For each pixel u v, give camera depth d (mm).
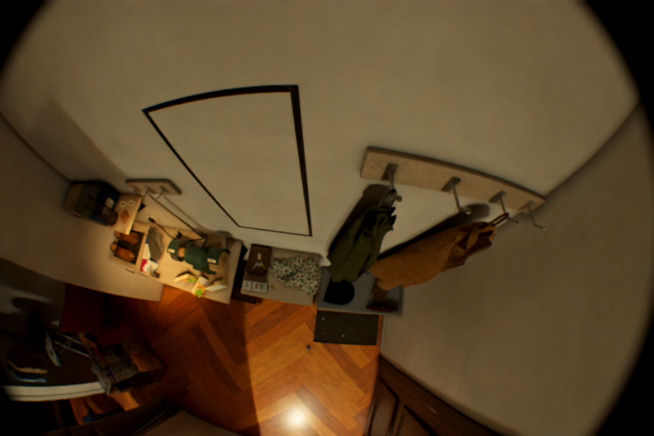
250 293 1114
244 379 1531
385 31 164
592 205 145
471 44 135
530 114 174
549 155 216
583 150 138
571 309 173
